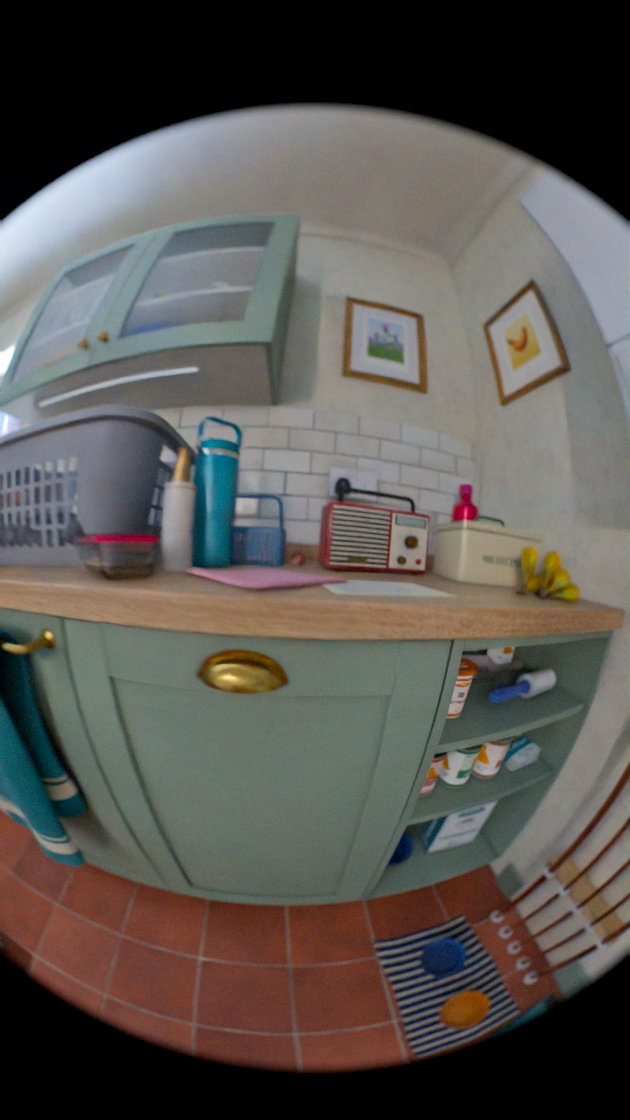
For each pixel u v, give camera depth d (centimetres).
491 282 50.8
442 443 84.4
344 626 27.0
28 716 24.1
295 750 32.1
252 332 45.1
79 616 24.2
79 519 36.1
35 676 27.1
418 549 62.9
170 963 18.0
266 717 31.0
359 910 43.8
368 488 81.5
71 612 24.0
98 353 40.7
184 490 40.2
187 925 32.2
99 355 40.9
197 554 48.7
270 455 80.4
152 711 29.6
